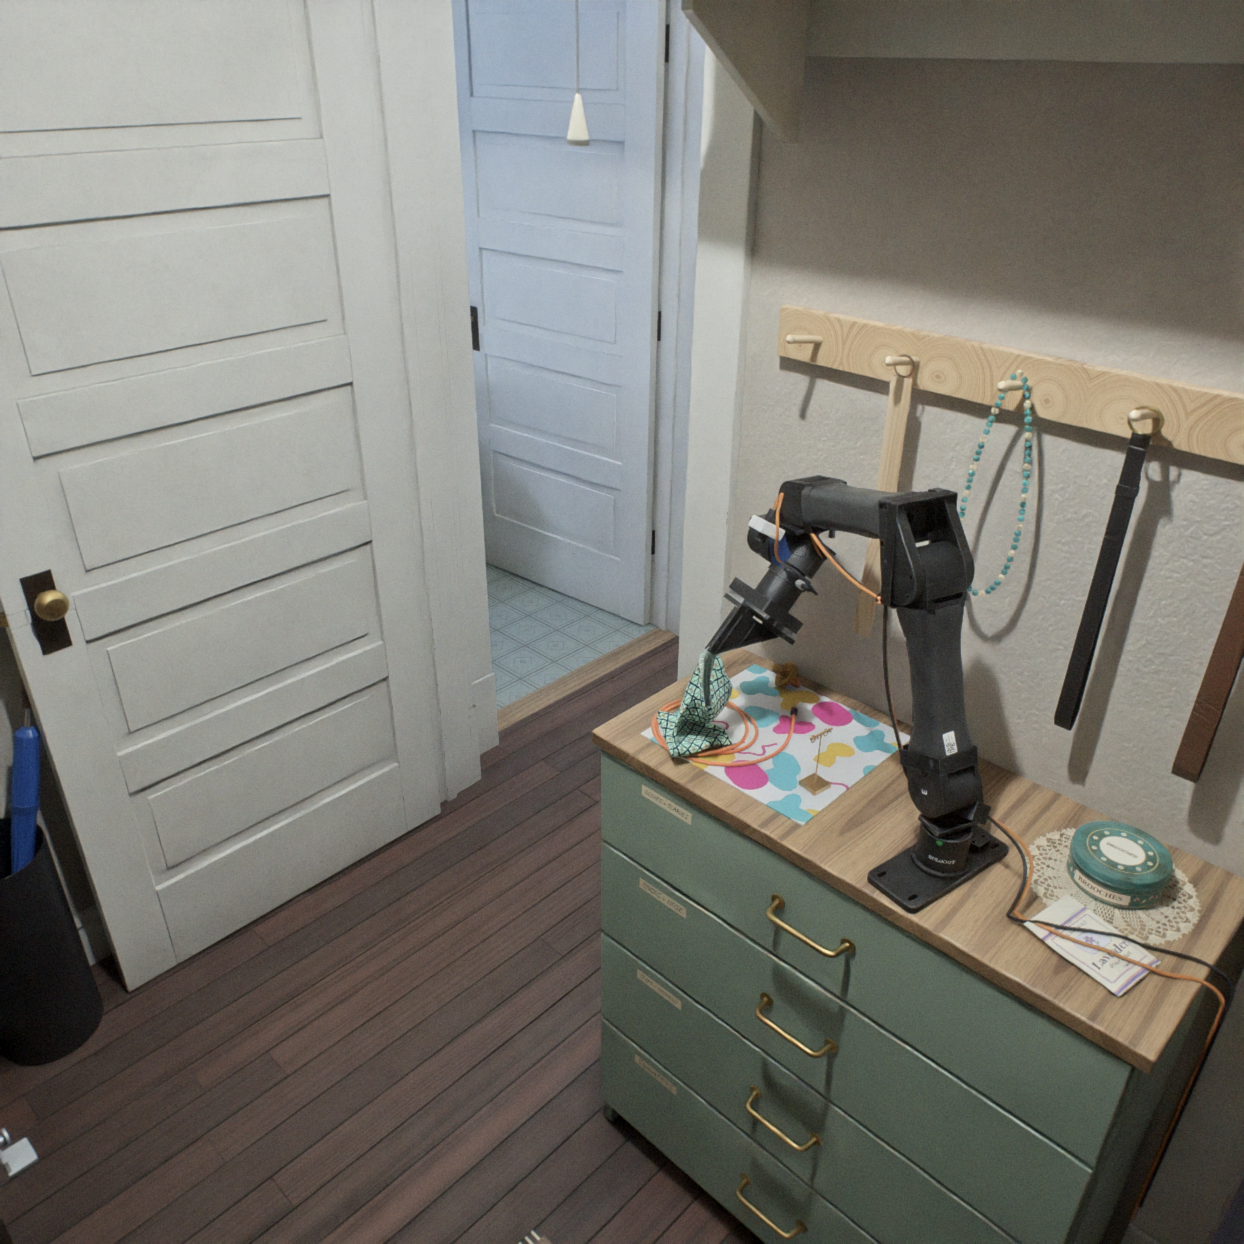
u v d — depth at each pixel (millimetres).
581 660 3467
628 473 3426
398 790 2622
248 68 1755
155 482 1892
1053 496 1280
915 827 1354
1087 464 1237
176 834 2194
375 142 2006
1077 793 1403
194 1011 2210
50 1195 1858
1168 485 1180
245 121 1788
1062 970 1147
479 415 3786
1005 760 1465
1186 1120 1440
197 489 1955
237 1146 1942
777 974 1437
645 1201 1856
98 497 1827
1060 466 1261
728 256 1471
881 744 1509
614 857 1623
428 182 2121
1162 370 1142
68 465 1777
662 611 3605
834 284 1390
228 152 1774
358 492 2228
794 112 1306
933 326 1312
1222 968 1343
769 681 1655
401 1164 1914
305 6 1789
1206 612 1200
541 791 2863
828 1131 1481
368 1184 1880
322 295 2000
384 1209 1840
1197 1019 1395
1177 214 1079
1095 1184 1188
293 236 1916
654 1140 1857
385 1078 2071
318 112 1871
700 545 1713
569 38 2943
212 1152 1932
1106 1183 1283
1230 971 1337
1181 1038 1334
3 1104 2015
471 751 2833
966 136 1202
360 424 2158
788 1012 1449
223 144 1769
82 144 1622
